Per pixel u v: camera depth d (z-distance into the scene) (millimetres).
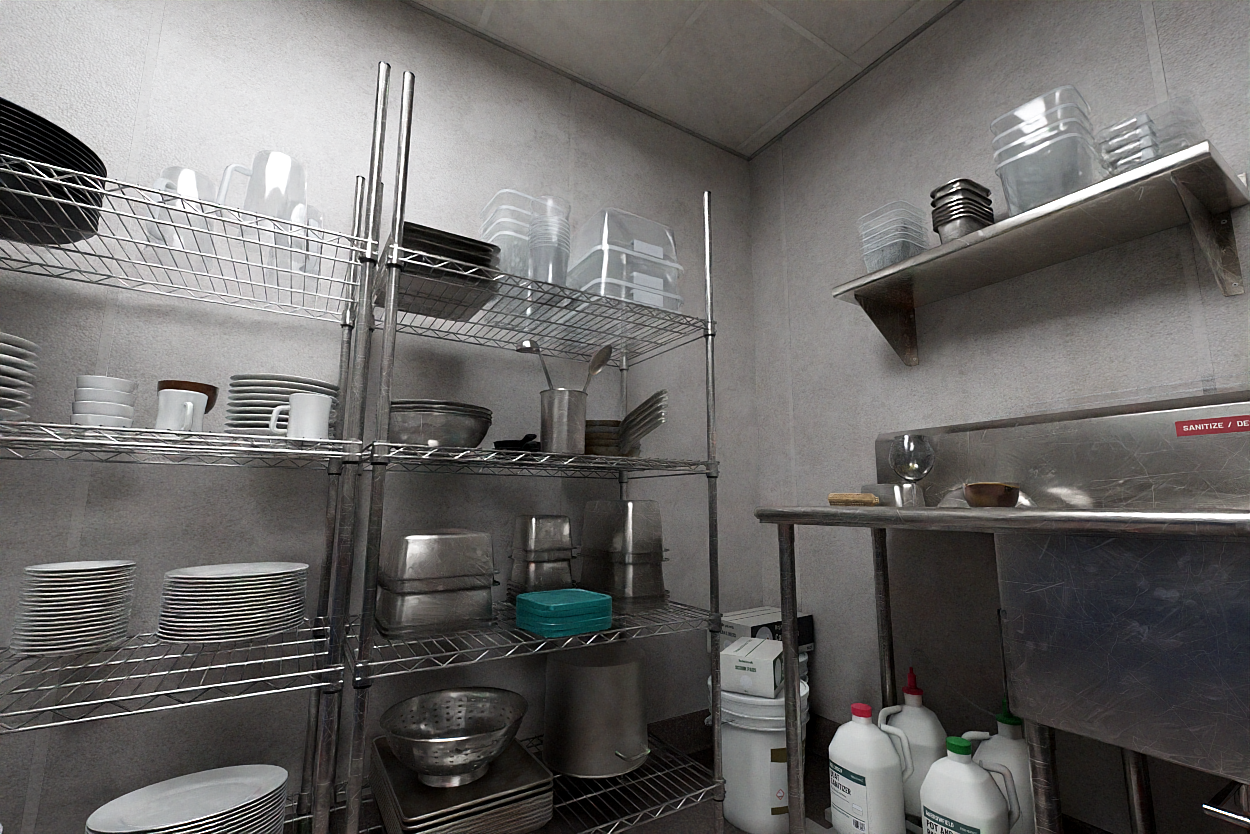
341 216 1618
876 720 1837
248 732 1349
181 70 1452
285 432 1081
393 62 1761
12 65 1276
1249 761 724
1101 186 1171
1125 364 1358
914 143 1898
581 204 2081
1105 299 1404
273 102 1560
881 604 1657
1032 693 937
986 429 1557
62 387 1251
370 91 1710
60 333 1260
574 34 1930
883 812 1273
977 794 1105
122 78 1382
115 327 1313
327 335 1557
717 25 1892
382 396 1097
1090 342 1423
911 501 1546
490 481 1754
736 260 2497
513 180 1939
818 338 2183
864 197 2054
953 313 1733
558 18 1867
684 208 2365
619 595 1511
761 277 2491
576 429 1388
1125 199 1184
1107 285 1403
